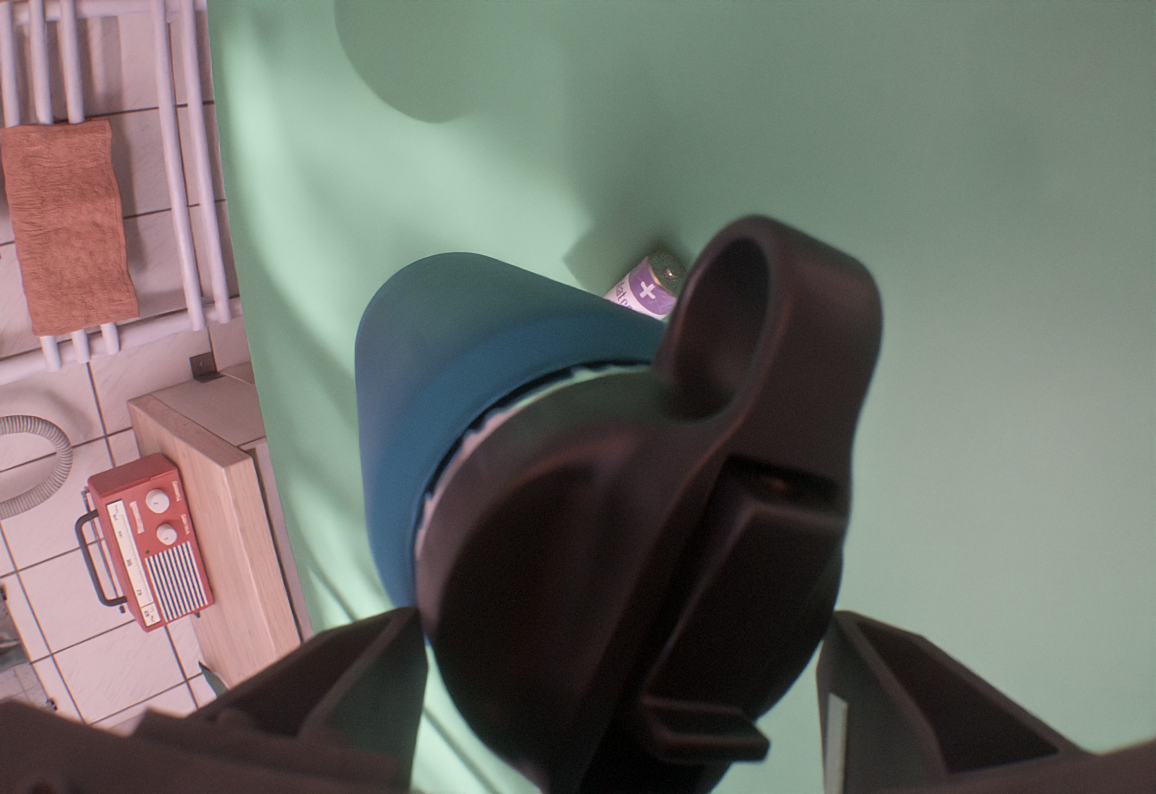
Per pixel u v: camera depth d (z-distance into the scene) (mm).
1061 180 219
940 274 260
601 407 90
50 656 956
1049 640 249
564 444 86
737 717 79
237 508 795
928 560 287
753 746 73
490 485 88
